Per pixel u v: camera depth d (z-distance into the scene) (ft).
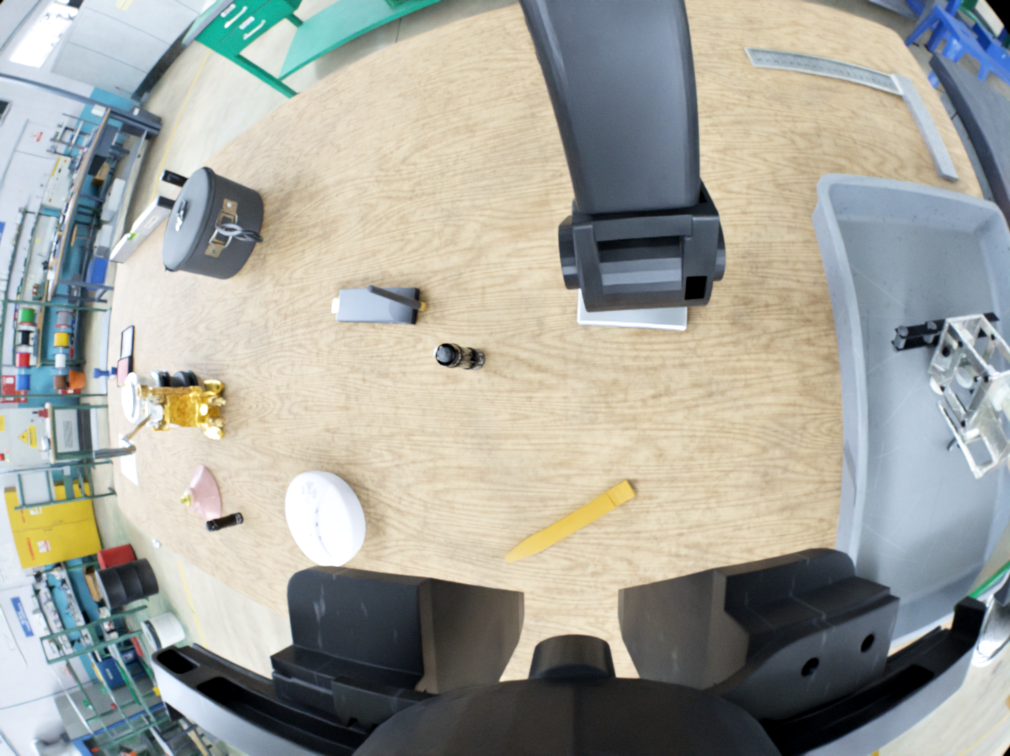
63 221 6.372
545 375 1.027
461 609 0.239
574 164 0.408
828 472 0.757
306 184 1.355
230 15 2.796
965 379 0.510
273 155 1.458
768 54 0.725
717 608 0.165
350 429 1.251
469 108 1.101
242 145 1.581
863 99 0.610
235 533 1.537
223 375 1.534
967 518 0.505
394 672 0.178
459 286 1.111
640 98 0.314
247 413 1.461
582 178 0.420
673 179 0.390
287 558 1.396
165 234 1.284
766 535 0.817
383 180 1.213
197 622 6.899
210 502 1.540
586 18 0.248
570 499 1.004
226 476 1.541
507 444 1.064
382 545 1.215
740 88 0.792
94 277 7.727
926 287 0.603
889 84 0.522
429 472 1.148
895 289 0.656
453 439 1.119
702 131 0.853
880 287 0.679
